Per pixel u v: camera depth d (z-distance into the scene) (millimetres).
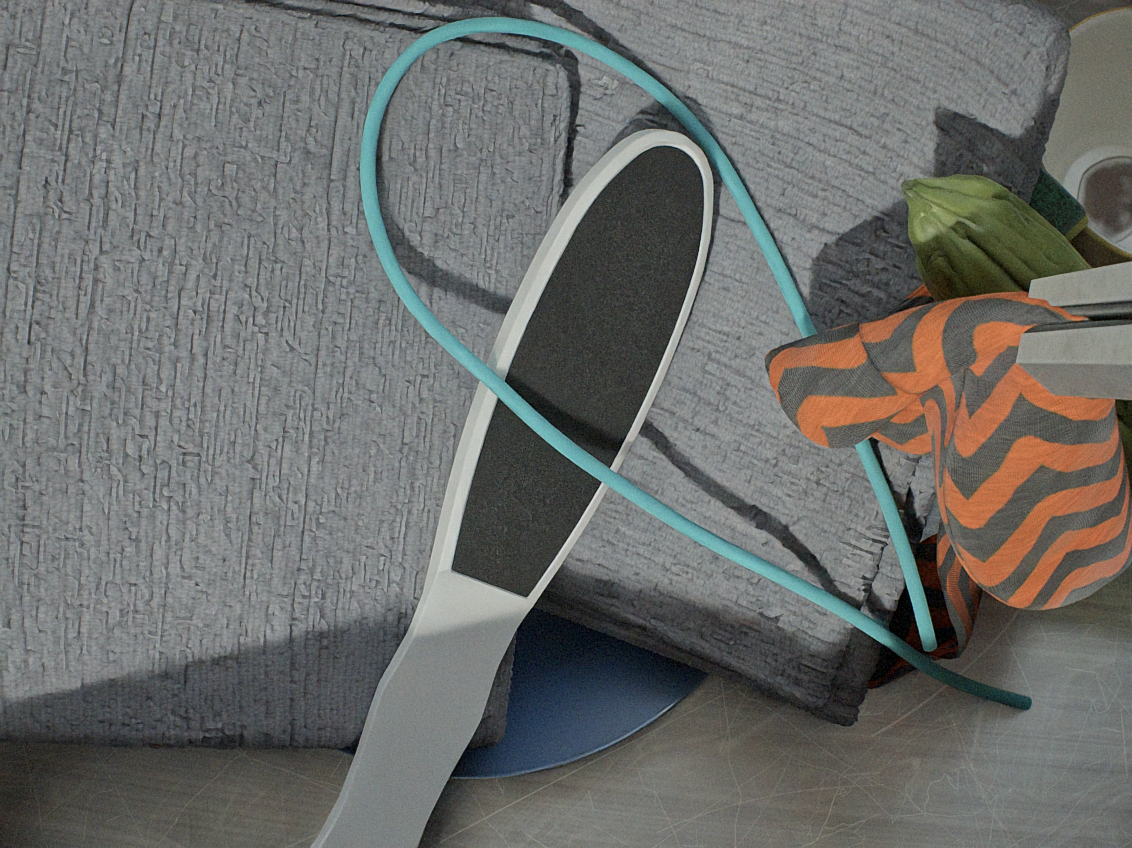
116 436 404
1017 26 416
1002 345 337
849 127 440
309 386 426
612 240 431
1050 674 495
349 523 434
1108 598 501
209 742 422
